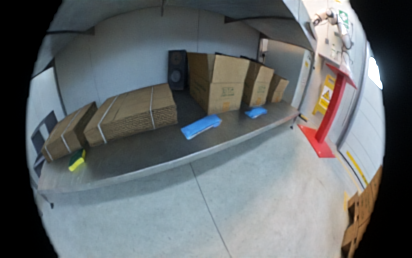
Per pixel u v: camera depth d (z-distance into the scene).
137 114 0.380
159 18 0.556
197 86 0.609
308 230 0.248
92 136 0.303
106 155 0.308
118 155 0.321
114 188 0.387
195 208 0.398
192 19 0.664
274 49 0.957
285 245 0.243
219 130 0.473
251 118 0.574
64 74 0.258
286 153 0.647
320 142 0.723
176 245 0.281
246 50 1.027
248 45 1.000
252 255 0.250
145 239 0.271
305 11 0.213
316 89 0.960
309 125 1.027
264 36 0.900
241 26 0.844
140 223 0.312
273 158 0.614
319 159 0.584
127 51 0.575
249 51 1.048
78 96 0.454
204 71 0.474
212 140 0.423
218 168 0.556
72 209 0.178
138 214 0.337
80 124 0.296
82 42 0.281
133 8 0.299
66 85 0.315
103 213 0.277
